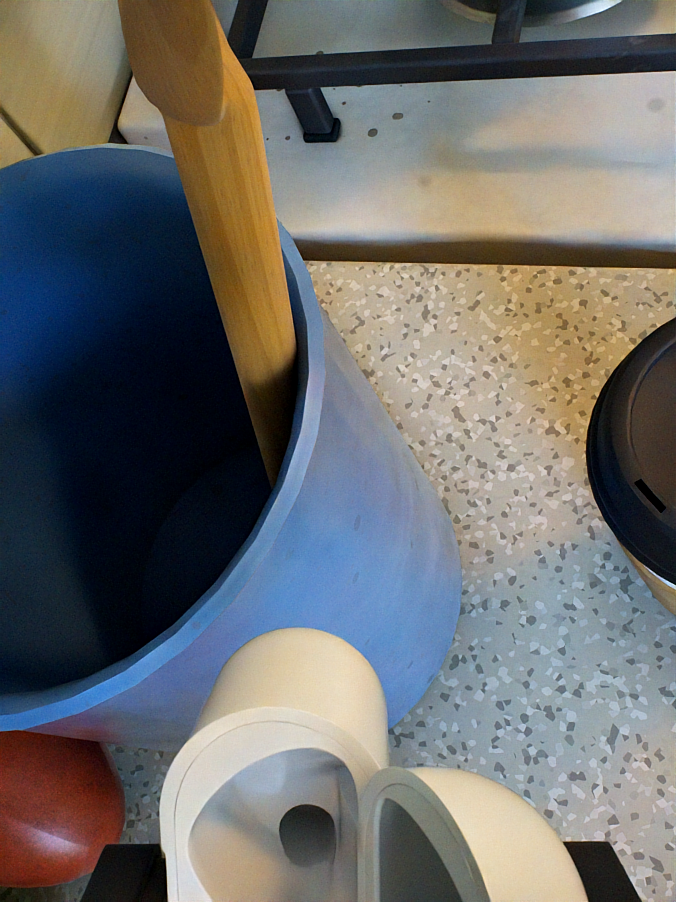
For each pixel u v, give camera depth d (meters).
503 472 0.313
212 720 0.086
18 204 0.209
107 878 0.089
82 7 0.390
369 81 0.353
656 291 0.319
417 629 0.255
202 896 0.087
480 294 0.338
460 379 0.329
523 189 0.356
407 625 0.246
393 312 0.346
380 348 0.343
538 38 0.378
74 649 0.271
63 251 0.226
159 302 0.249
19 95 0.360
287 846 0.101
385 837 0.080
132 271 0.236
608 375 0.314
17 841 0.267
